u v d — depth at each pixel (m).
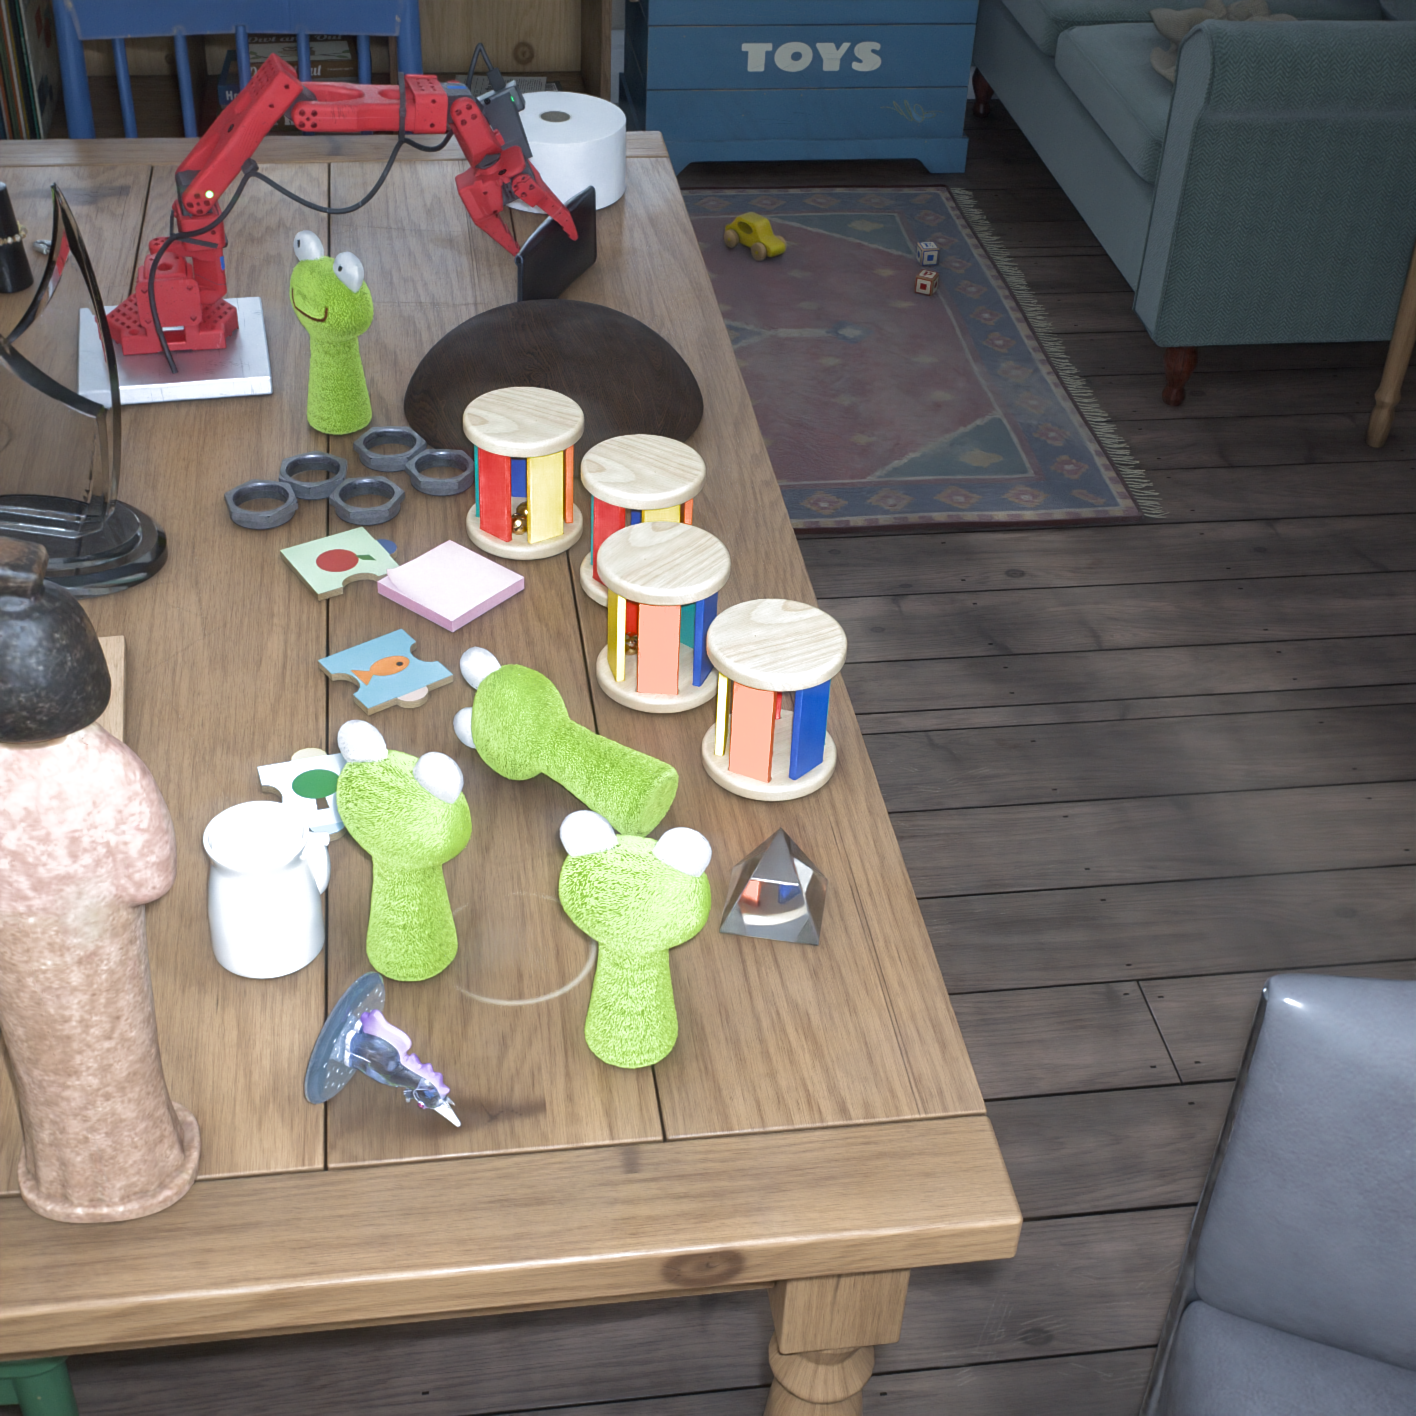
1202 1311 1.414
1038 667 2.754
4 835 0.890
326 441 1.673
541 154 2.012
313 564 1.514
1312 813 2.530
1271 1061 1.262
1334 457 3.250
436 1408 1.810
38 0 3.853
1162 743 2.631
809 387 3.347
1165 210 3.167
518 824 1.298
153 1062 1.009
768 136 4.021
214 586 1.497
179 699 1.387
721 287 3.632
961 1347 1.884
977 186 4.064
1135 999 2.256
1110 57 3.446
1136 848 2.462
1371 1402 1.316
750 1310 1.907
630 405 1.654
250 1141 1.083
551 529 1.543
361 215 2.029
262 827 1.149
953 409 3.309
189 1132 1.073
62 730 0.859
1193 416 3.339
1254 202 3.115
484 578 1.501
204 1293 1.006
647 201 2.087
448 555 1.523
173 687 1.397
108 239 1.959
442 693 1.405
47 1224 1.034
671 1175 1.076
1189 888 2.409
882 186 4.024
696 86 3.939
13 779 0.880
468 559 1.520
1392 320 3.278
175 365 1.689
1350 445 3.283
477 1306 1.040
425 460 1.636
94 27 2.236
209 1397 1.809
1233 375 3.461
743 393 1.768
